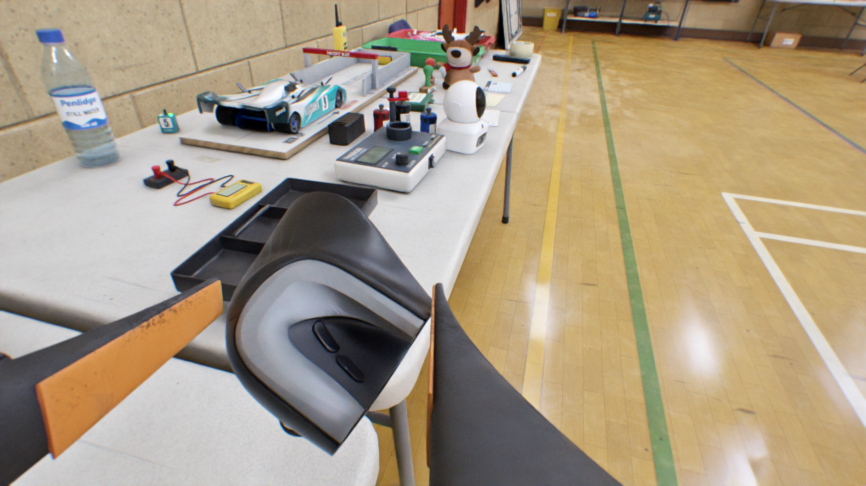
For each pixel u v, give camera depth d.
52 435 0.105
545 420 0.092
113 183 0.717
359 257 0.202
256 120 0.912
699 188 2.545
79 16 0.893
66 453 0.336
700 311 1.631
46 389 0.103
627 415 1.243
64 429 0.109
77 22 0.892
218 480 0.323
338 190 0.621
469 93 0.825
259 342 0.164
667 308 1.639
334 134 0.883
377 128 0.933
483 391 0.101
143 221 0.622
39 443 0.103
